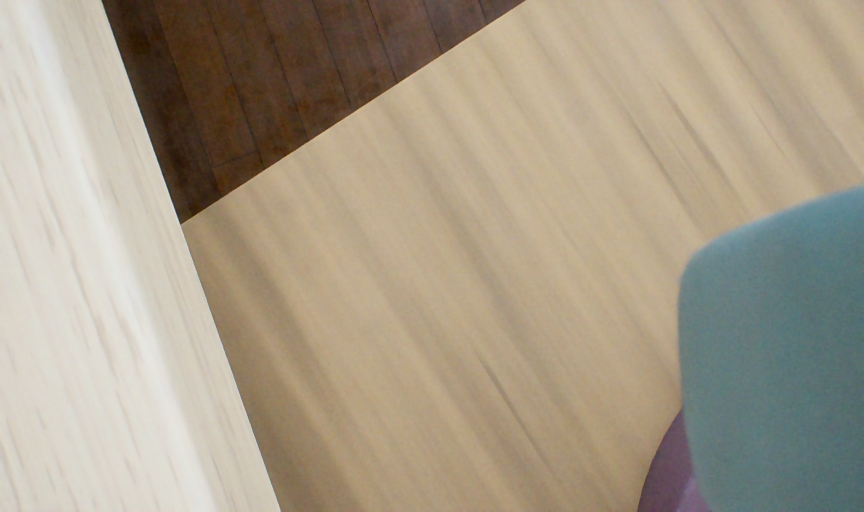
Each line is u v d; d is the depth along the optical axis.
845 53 0.263
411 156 0.275
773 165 0.265
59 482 0.156
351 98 0.921
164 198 0.186
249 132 0.931
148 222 0.172
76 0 0.177
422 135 0.275
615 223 0.269
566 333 0.271
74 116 0.158
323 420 0.278
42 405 0.156
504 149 0.272
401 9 0.916
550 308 0.271
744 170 0.266
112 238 0.156
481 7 0.908
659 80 0.268
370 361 0.276
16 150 0.156
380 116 0.276
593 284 0.270
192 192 0.937
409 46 0.915
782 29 0.264
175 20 0.939
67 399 0.155
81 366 0.155
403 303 0.275
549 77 0.271
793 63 0.264
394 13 0.916
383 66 0.917
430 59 0.913
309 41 0.925
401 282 0.275
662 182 0.268
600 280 0.270
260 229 0.280
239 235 0.280
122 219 0.161
